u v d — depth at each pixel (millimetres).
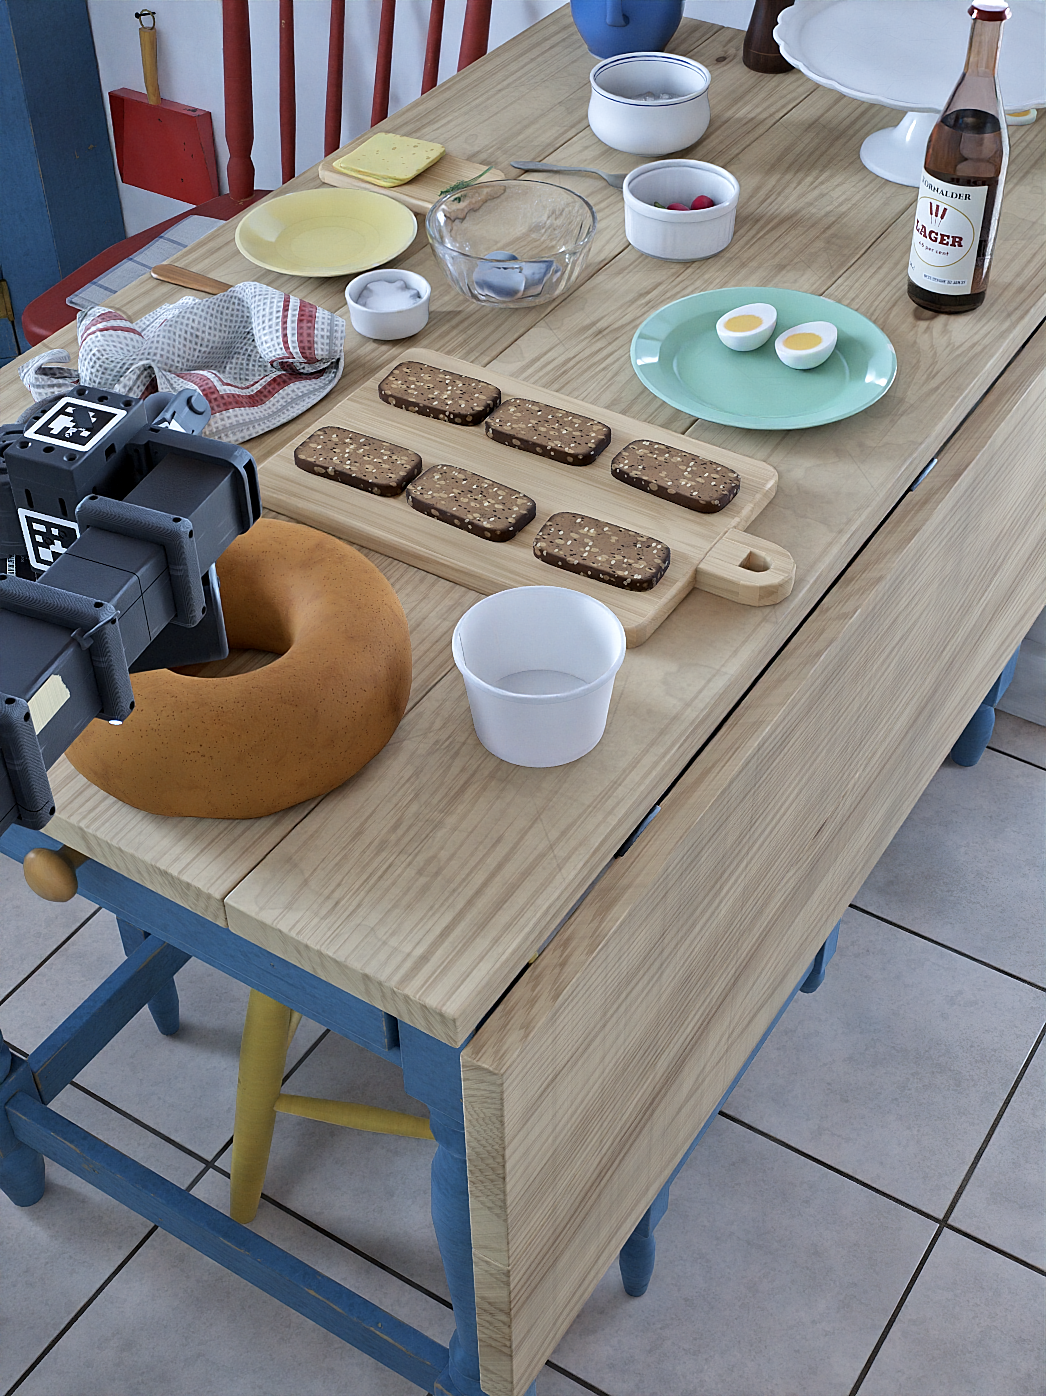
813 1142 1700
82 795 1009
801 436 1258
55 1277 1604
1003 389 1349
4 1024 1811
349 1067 1769
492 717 1001
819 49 1495
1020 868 1950
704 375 1305
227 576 1056
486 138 1605
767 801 1134
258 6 2139
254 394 1277
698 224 1413
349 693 978
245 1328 1567
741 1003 1263
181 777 958
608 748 1032
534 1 1929
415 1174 1679
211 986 1845
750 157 1573
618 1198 1171
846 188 1529
